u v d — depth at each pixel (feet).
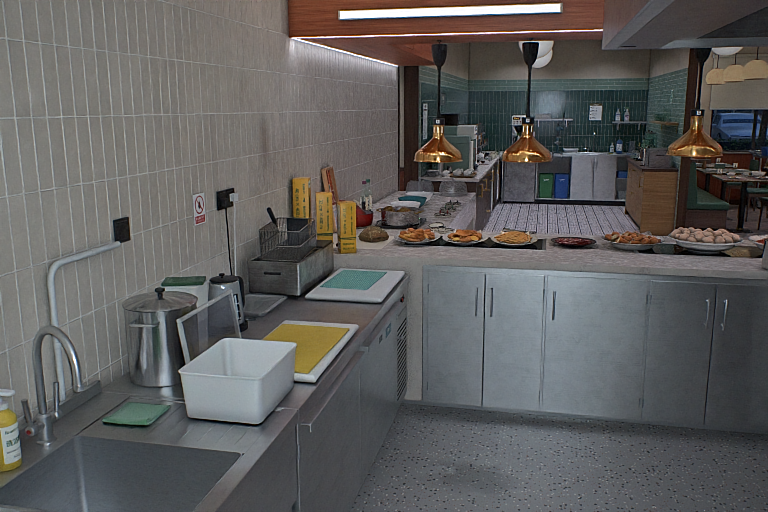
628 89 41.309
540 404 13.082
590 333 12.548
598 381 12.691
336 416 8.689
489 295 12.803
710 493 10.582
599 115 41.907
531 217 36.884
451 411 13.463
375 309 10.749
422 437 12.410
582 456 11.714
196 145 9.868
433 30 12.592
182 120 9.452
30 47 6.628
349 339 9.264
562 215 37.515
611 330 12.458
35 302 6.840
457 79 37.967
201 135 9.991
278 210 13.028
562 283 12.477
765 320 11.872
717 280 11.974
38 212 6.823
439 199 21.134
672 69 33.415
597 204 41.261
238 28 11.035
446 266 12.937
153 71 8.709
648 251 13.474
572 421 13.015
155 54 8.738
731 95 40.117
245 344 7.855
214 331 9.561
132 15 8.224
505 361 12.988
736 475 11.093
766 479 10.971
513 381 13.032
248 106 11.525
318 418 7.591
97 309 7.806
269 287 11.424
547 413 13.259
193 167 9.800
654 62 39.195
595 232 32.438
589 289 12.396
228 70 10.750
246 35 11.336
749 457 11.658
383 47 15.431
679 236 13.448
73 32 7.218
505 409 13.421
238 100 11.142
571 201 41.543
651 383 12.495
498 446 12.070
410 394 13.600
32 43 6.652
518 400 13.085
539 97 42.438
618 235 13.985
